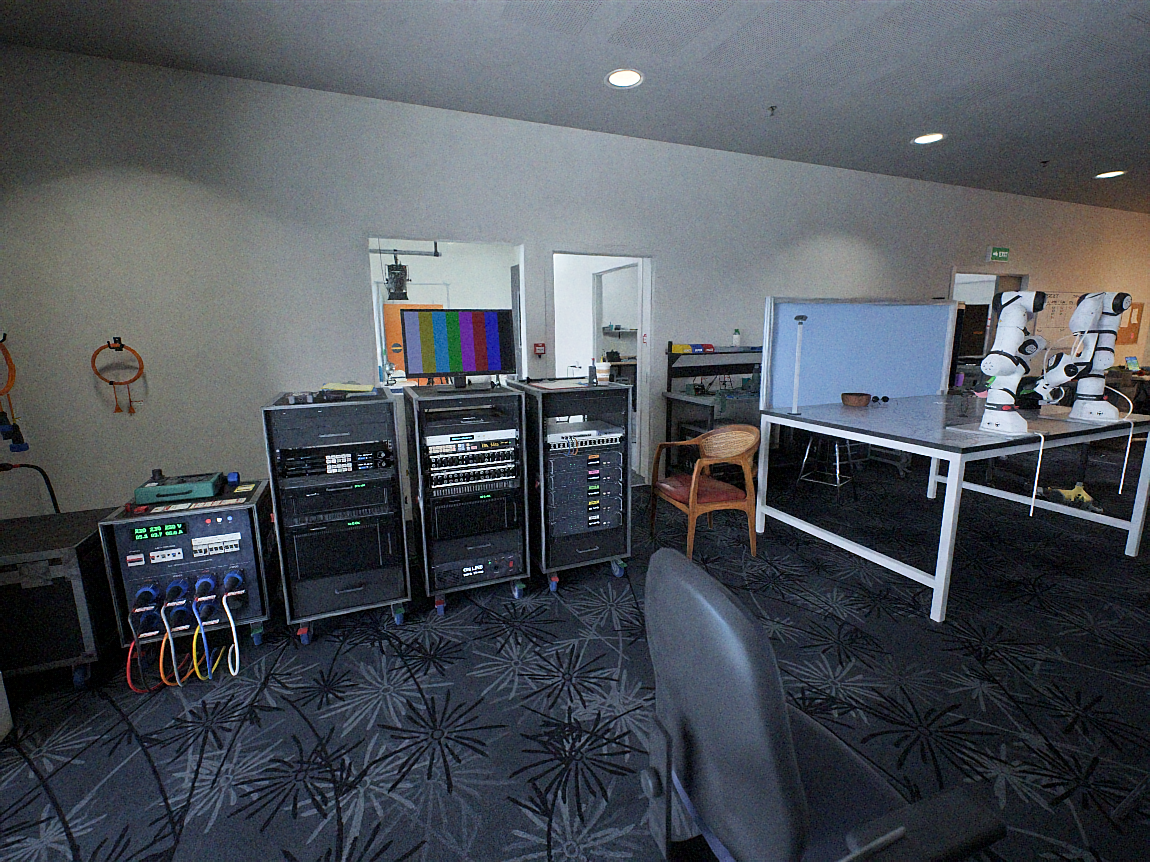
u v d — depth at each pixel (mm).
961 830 787
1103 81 3348
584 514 2886
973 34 2791
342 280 3571
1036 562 3174
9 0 2416
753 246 4853
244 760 1767
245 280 3355
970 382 9772
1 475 2813
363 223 3564
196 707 2021
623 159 4216
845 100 3583
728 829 901
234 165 3234
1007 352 2560
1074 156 4831
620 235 4315
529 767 1725
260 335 3437
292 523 2314
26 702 2060
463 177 3765
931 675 2157
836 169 5084
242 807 1592
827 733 1230
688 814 1551
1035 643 2366
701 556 3312
